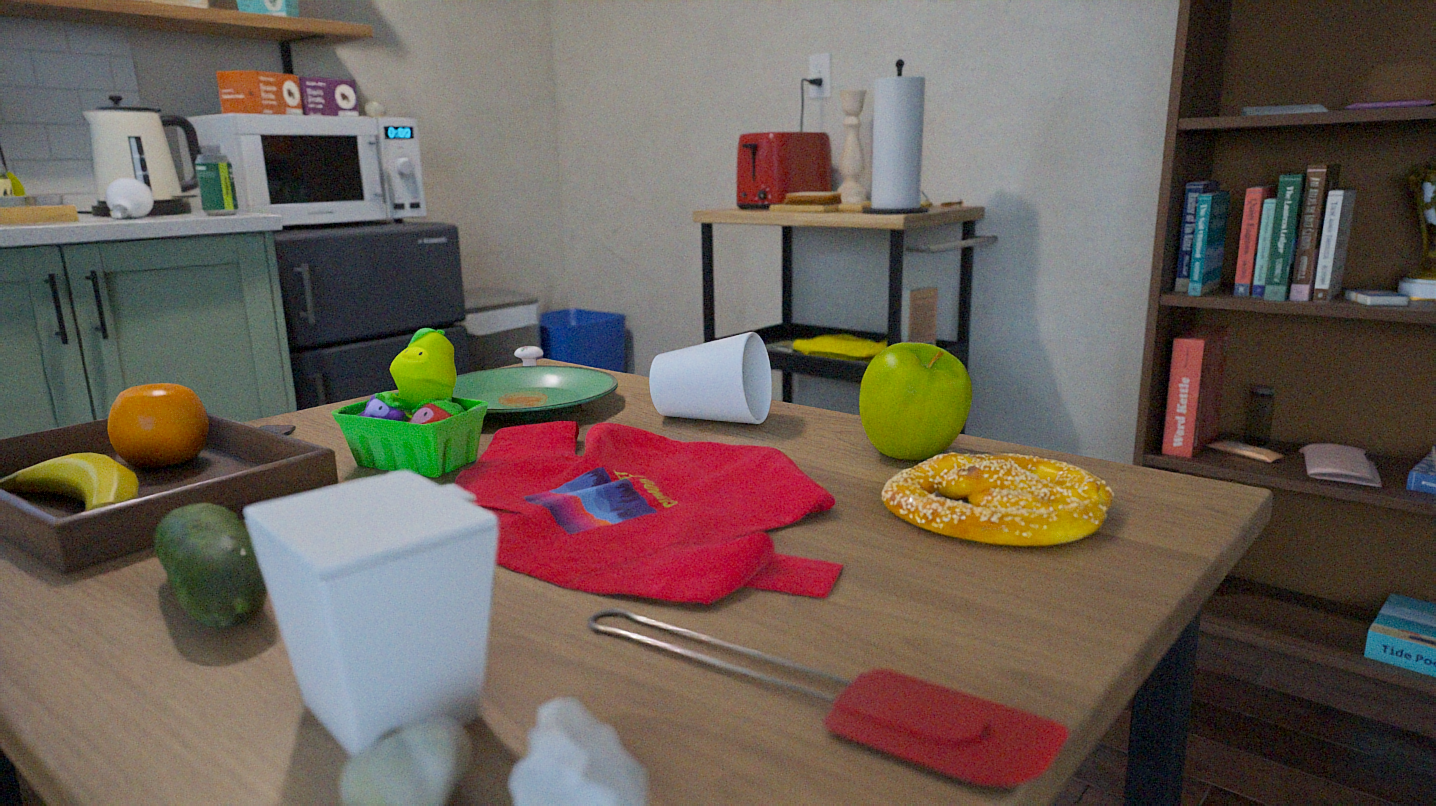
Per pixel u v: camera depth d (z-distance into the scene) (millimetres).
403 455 787
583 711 383
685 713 444
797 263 2793
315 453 740
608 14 3077
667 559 586
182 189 2123
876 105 2127
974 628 518
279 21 2345
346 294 2250
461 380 1048
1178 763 756
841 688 463
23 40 2171
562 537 649
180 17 2183
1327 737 1696
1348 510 1995
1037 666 480
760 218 2323
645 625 529
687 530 640
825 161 2501
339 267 2227
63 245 1760
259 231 2035
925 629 518
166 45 2393
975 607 542
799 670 472
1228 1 1926
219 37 2480
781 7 2654
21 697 474
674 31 2916
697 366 901
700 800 385
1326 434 1992
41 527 621
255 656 506
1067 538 619
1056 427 2384
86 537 621
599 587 572
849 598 556
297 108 2369
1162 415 2027
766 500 698
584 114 3241
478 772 406
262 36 2488
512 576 595
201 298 1957
